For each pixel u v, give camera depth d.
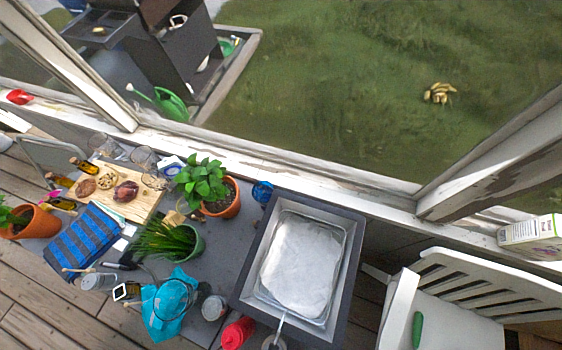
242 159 0.878
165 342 1.263
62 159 1.113
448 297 0.843
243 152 0.884
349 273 0.513
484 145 0.436
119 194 0.850
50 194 1.245
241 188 0.867
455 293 0.803
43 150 1.115
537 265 0.614
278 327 0.458
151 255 0.778
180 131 0.938
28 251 1.616
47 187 1.875
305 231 0.696
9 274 1.548
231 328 0.508
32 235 0.781
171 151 0.934
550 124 0.326
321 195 0.772
